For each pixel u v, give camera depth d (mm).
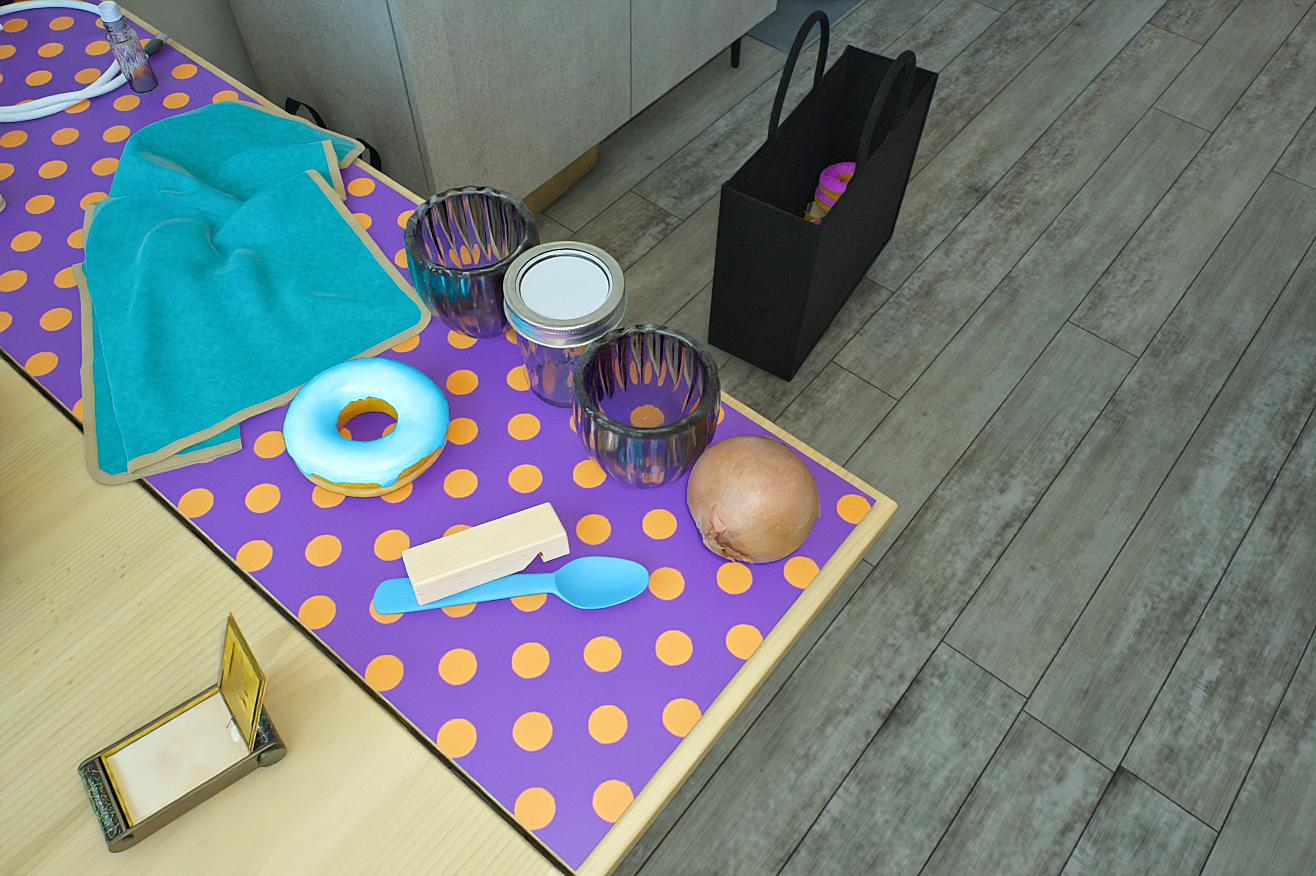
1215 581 1408
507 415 638
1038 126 1985
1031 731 1280
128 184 725
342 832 492
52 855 484
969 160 1922
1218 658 1341
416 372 617
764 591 569
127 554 578
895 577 1404
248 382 644
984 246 1787
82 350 661
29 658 541
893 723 1283
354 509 596
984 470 1510
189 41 1501
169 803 489
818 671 1322
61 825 492
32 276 701
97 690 531
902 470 1508
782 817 1214
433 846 489
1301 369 1634
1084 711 1296
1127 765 1257
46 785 503
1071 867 1186
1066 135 1970
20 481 606
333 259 713
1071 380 1613
